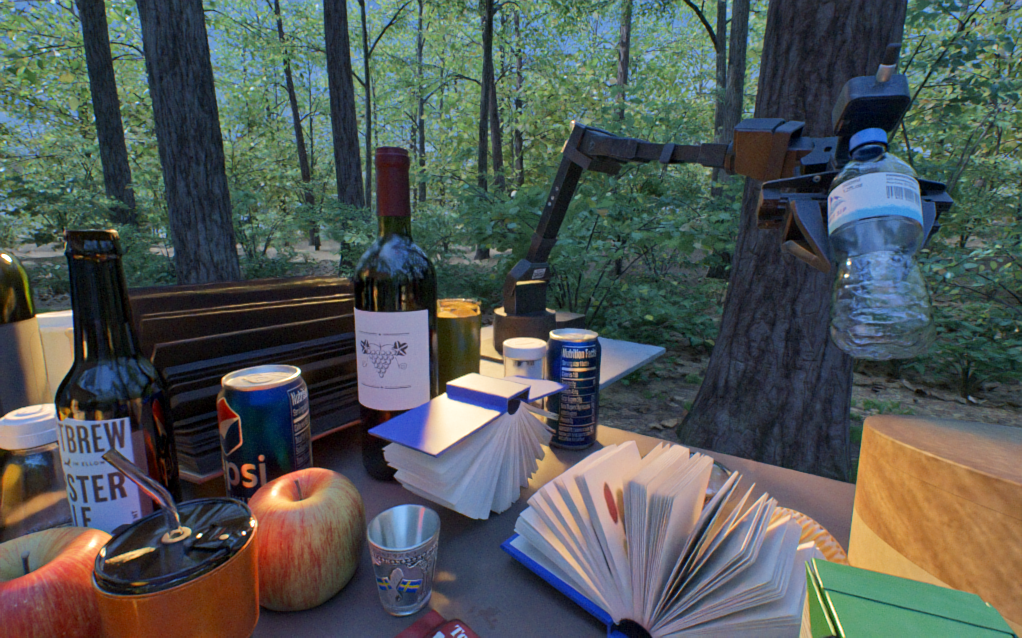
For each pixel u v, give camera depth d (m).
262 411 0.311
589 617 0.269
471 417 0.334
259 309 0.456
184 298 0.434
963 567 0.184
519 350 0.493
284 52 22.794
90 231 0.262
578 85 27.631
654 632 0.236
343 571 0.273
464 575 0.301
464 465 0.314
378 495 0.393
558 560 0.275
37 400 0.384
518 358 0.495
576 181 0.795
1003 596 0.170
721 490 0.234
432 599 0.281
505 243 3.374
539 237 0.824
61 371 0.560
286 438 0.323
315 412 0.428
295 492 0.290
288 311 0.484
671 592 0.241
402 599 0.264
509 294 0.856
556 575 0.281
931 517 0.199
